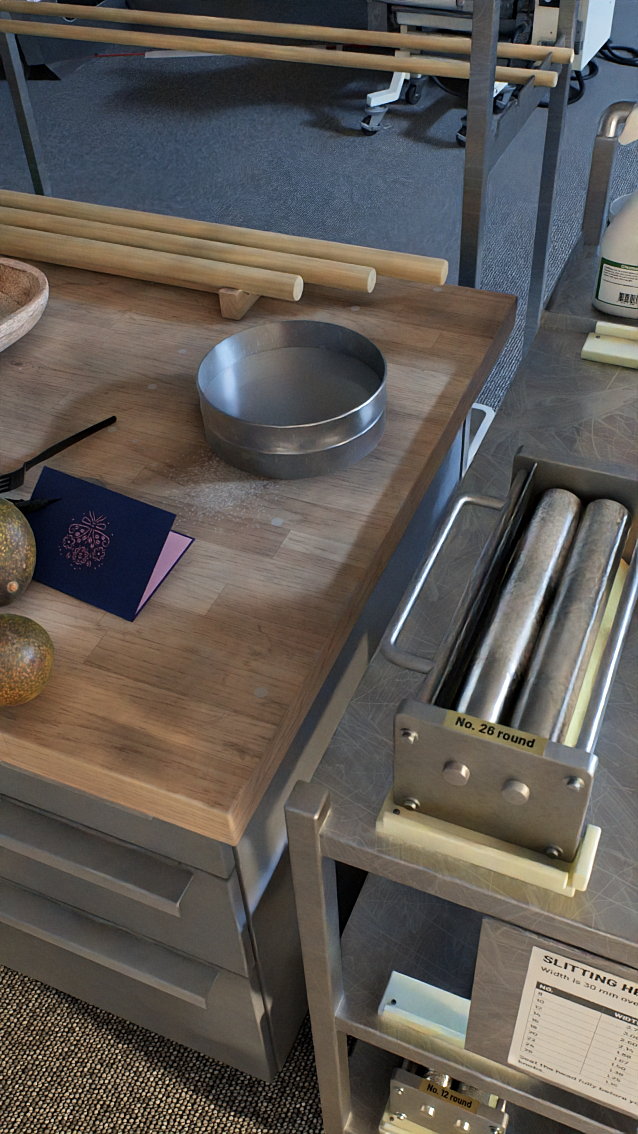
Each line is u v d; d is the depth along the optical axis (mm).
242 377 1073
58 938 1125
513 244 3007
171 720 791
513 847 648
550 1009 704
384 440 1036
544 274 1801
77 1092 1353
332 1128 1099
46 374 1151
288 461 982
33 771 812
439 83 3834
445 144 3556
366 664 1192
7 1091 1358
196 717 792
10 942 1324
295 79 4085
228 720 788
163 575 894
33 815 997
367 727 735
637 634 788
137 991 1249
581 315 1128
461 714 601
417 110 3794
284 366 1085
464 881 646
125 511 892
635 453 949
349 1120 1099
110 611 876
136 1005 1289
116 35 1625
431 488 1278
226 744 772
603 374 1044
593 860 621
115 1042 1398
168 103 3953
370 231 3105
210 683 816
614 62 4073
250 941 1042
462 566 850
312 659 829
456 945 925
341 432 974
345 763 713
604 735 721
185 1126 1318
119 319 1231
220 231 1279
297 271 1212
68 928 1131
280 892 1089
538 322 1866
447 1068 860
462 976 904
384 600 1196
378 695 756
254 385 1061
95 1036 1405
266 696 804
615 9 4558
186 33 4568
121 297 1269
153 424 1073
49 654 774
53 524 915
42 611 882
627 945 615
